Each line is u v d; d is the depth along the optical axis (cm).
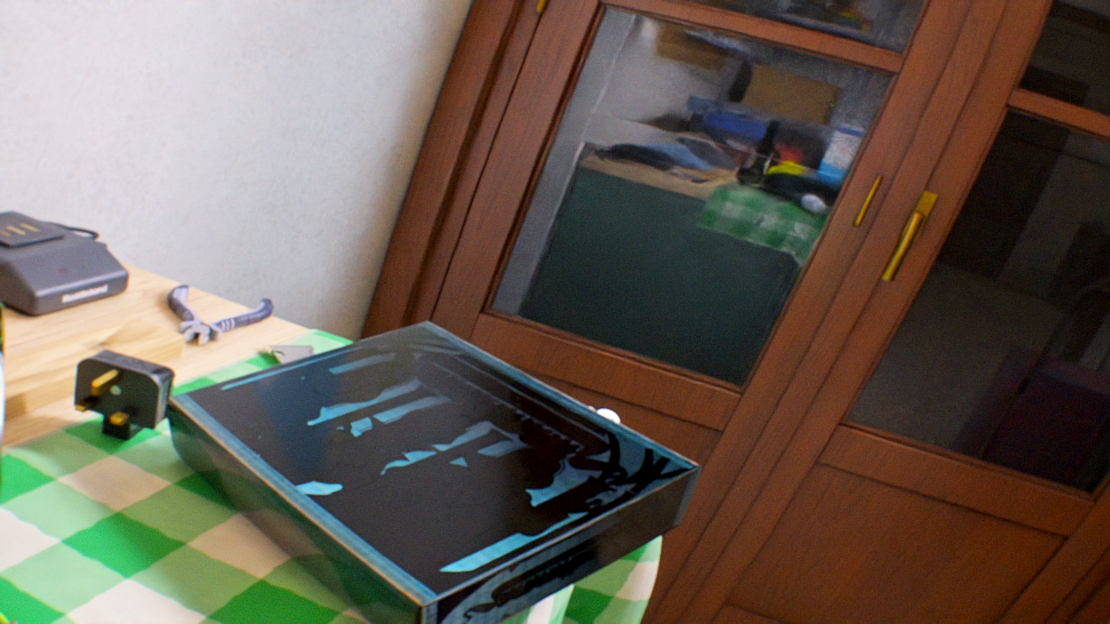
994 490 135.5
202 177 100.4
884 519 143.8
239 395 46.0
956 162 123.4
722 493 149.9
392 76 127.2
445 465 42.4
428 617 34.6
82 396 46.4
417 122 141.3
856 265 131.2
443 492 40.5
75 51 73.3
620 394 150.3
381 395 47.5
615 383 150.0
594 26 134.7
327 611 38.4
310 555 38.8
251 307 123.8
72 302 62.2
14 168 73.9
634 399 149.8
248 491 41.1
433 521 38.6
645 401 149.3
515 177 144.5
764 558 152.6
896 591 146.8
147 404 46.1
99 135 82.0
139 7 77.4
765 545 151.7
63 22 69.9
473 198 148.7
